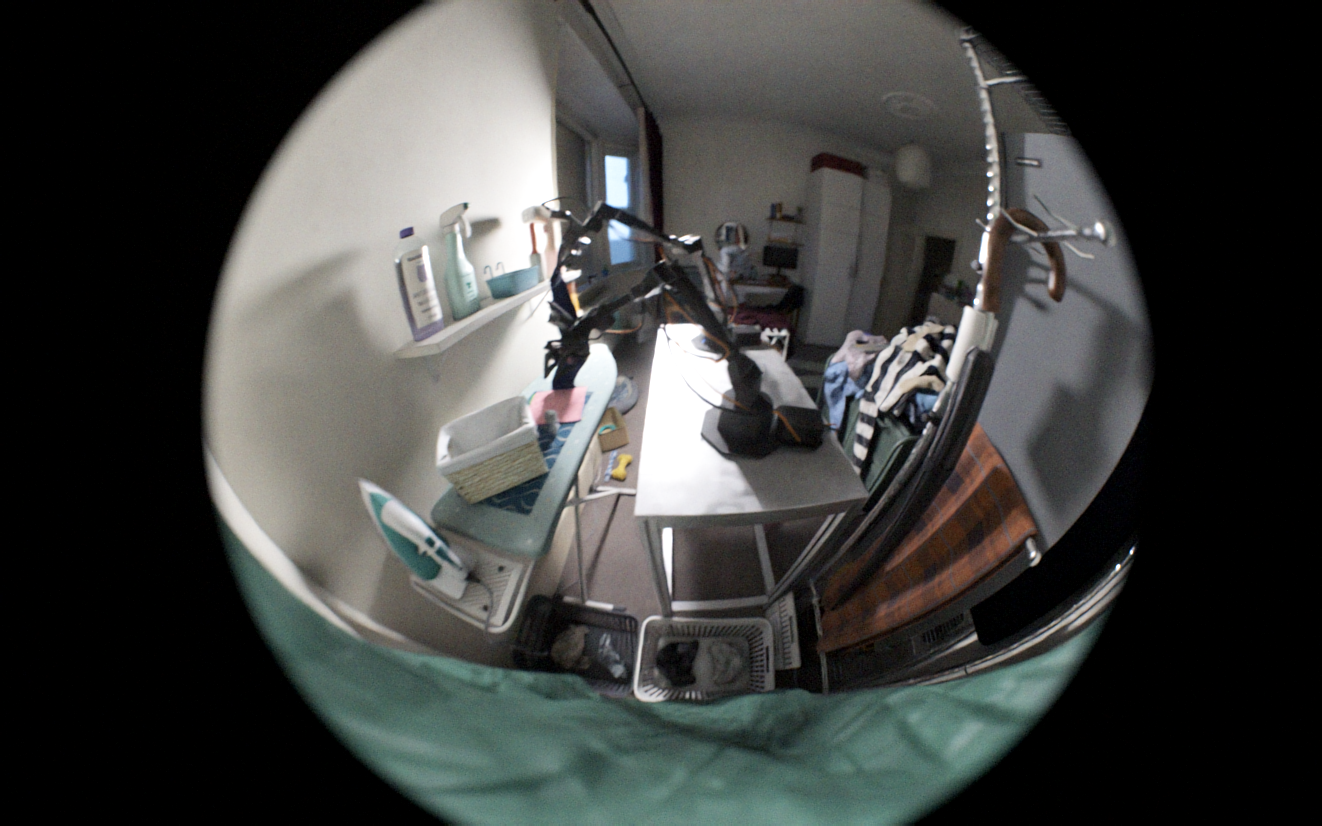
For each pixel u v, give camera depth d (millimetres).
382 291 312
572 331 712
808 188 2627
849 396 1423
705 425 661
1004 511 146
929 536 284
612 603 1024
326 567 135
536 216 681
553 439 679
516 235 758
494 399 773
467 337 624
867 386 1194
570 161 1605
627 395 2277
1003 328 197
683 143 2493
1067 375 86
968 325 206
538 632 771
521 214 701
